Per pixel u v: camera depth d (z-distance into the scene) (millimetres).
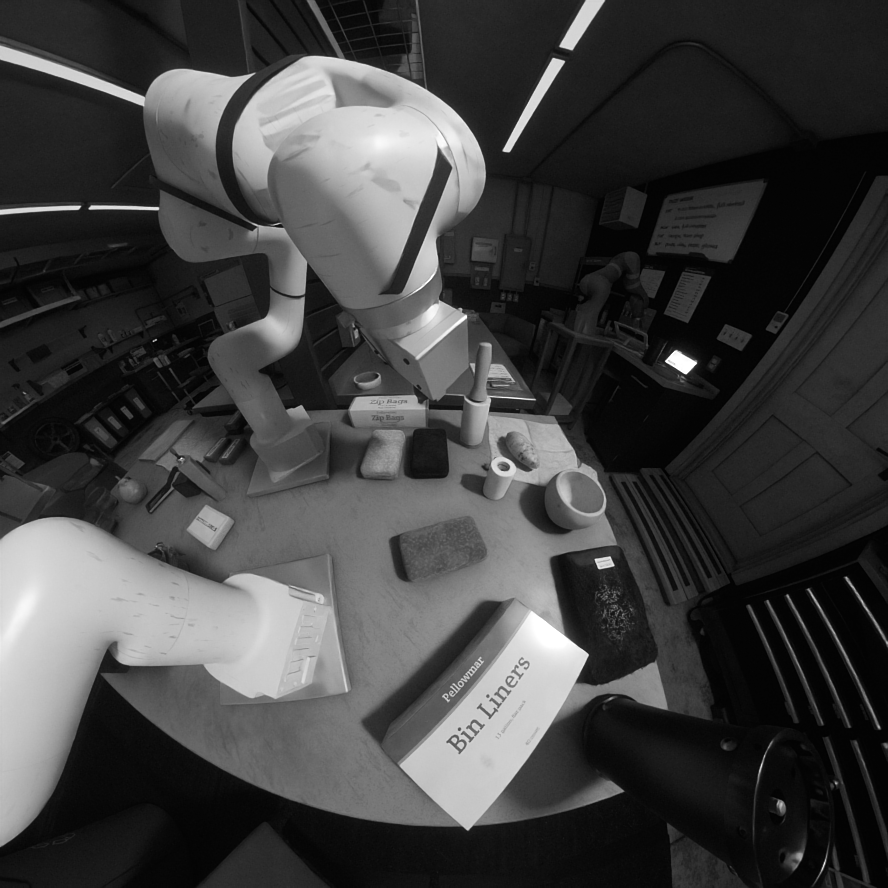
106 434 1453
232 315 530
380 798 91
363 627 234
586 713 145
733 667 351
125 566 58
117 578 51
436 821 76
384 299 103
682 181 560
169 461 422
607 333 1487
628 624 193
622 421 1314
